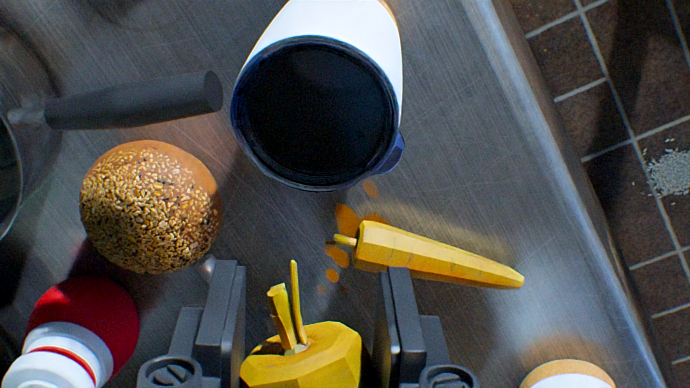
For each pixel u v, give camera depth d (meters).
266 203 0.559
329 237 0.569
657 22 1.375
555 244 0.557
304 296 0.596
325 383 0.184
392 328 0.175
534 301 0.582
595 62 1.417
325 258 0.578
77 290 0.562
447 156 0.531
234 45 0.505
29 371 0.511
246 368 0.193
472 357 0.611
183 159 0.514
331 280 0.586
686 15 1.365
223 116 0.530
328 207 0.557
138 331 0.587
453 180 0.539
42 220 0.582
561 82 1.440
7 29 0.504
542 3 1.375
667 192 1.526
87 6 0.500
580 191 0.982
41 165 0.515
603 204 1.553
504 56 0.497
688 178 1.506
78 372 0.519
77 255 0.594
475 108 0.513
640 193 1.535
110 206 0.501
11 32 0.505
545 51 1.415
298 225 0.566
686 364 1.725
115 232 0.507
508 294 0.580
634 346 0.595
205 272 0.573
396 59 0.415
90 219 0.512
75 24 0.507
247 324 0.613
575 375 0.580
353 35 0.384
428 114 0.517
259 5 0.491
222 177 0.552
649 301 1.654
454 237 0.561
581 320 0.586
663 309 1.661
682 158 1.489
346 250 0.573
